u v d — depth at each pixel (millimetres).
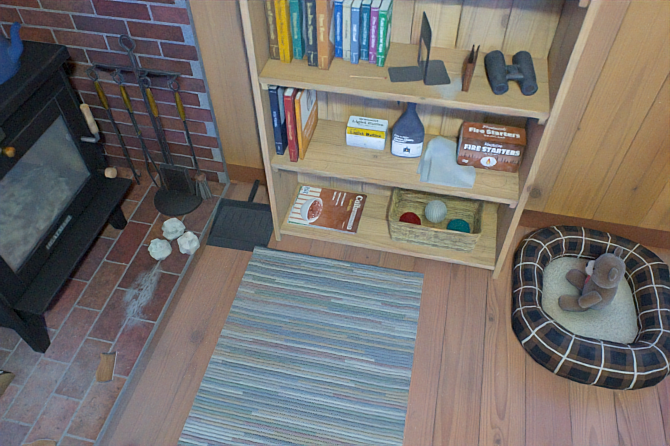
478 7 1528
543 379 1732
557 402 1681
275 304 1927
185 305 1939
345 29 1529
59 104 1627
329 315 1894
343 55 1594
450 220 2092
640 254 1881
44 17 1888
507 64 1577
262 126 1692
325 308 1912
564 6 1469
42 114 1564
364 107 1883
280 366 1770
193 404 1685
